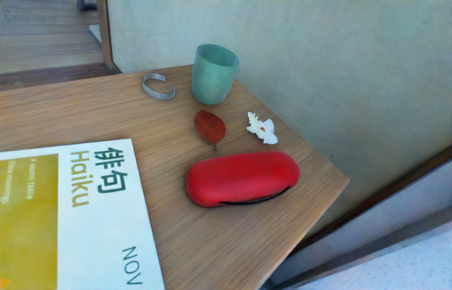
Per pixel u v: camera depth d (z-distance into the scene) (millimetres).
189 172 249
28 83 970
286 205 294
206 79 337
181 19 633
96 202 220
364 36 335
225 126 364
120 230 210
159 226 229
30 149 236
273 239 257
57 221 200
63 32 1295
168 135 315
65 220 202
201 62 325
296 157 364
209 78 334
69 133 270
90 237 199
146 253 203
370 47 334
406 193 346
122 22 913
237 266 226
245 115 400
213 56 376
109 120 302
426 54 293
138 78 380
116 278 185
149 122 321
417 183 331
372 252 378
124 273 189
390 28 310
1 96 277
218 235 241
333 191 337
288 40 424
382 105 349
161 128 320
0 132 246
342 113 398
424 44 291
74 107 299
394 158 362
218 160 265
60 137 263
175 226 234
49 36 1231
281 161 290
